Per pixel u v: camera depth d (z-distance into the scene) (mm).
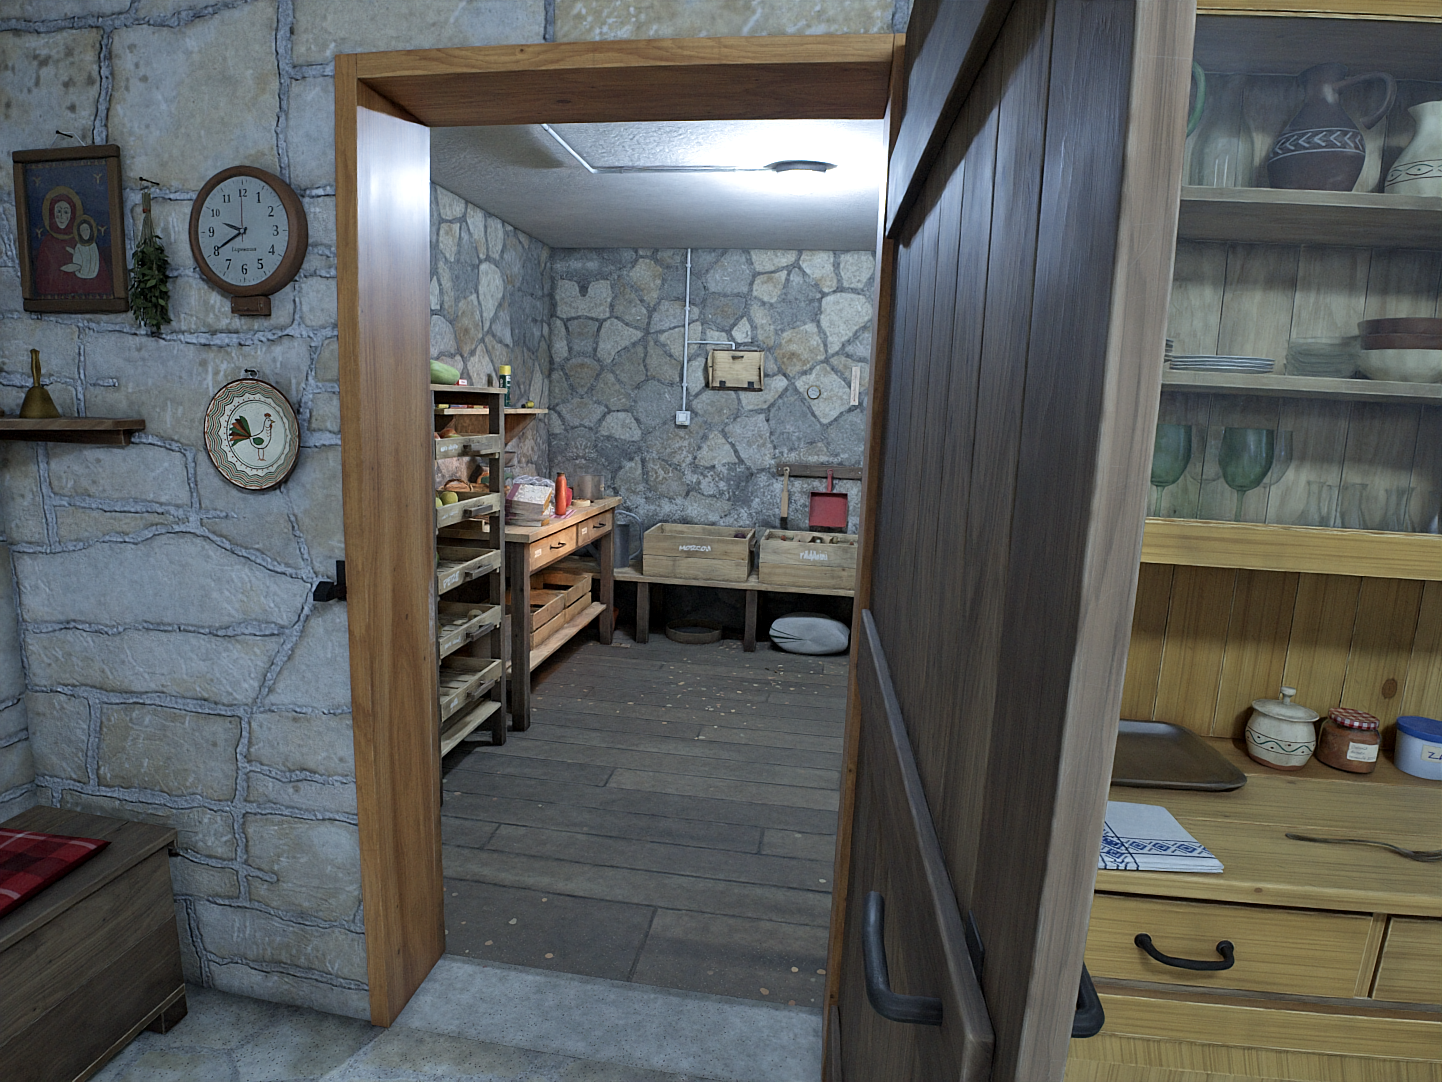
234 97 1456
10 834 1521
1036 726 389
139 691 1699
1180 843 971
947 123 724
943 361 732
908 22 1272
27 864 1426
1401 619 1266
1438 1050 918
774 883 2350
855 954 1223
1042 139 430
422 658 1799
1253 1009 945
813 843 2578
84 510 1650
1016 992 388
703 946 2056
